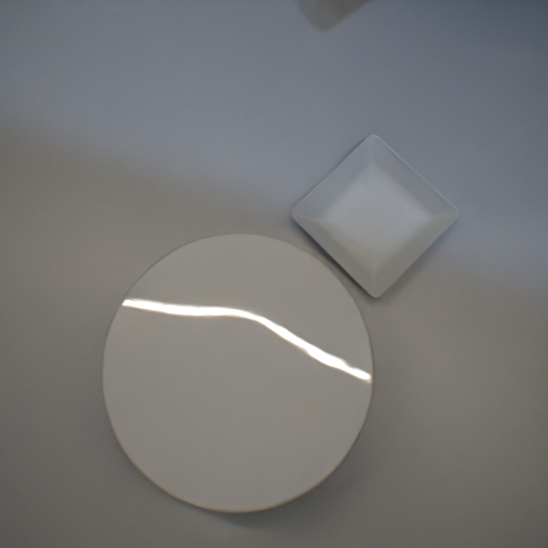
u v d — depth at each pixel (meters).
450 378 0.350
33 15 0.401
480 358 0.351
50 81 0.393
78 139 0.385
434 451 0.343
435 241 0.364
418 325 0.356
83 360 0.360
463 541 0.335
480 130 0.375
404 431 0.346
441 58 0.384
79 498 0.347
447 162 0.372
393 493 0.340
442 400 0.348
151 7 0.399
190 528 0.342
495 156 0.372
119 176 0.380
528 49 0.383
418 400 0.349
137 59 0.393
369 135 0.378
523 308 0.355
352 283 0.362
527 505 0.336
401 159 0.359
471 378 0.350
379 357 0.354
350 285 0.362
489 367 0.350
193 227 0.372
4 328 0.366
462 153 0.373
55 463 0.351
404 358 0.353
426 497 0.339
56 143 0.385
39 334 0.364
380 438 0.346
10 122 0.389
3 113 0.390
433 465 0.342
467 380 0.349
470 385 0.349
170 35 0.395
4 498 0.348
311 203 0.360
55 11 0.401
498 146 0.373
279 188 0.374
